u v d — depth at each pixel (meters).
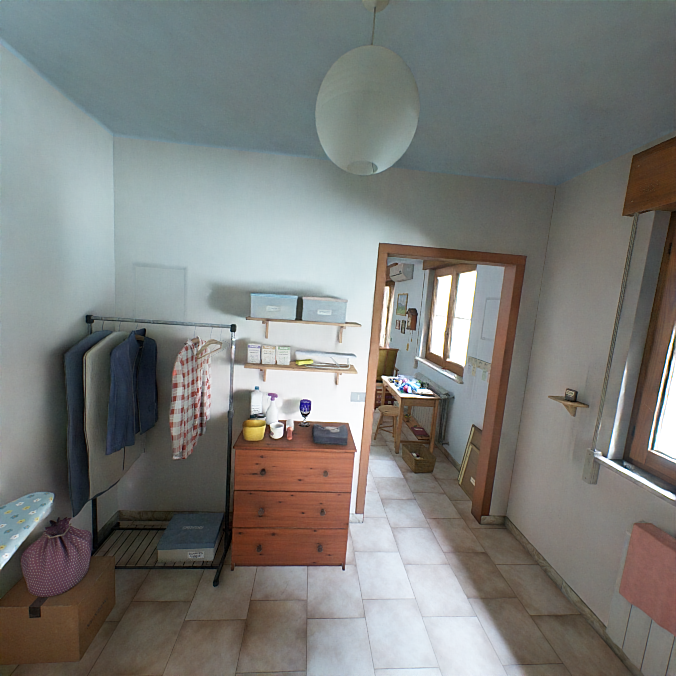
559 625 1.665
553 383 2.042
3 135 1.233
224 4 0.986
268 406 2.167
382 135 0.865
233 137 1.818
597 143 1.609
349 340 2.151
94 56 1.252
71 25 1.109
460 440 3.196
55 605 1.310
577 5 0.909
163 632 1.491
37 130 1.379
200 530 1.907
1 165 1.233
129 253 1.970
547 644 1.564
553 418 2.024
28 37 1.178
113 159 1.895
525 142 1.648
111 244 1.931
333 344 2.146
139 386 1.843
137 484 2.166
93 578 1.443
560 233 2.063
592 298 1.798
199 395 1.895
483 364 2.839
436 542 2.193
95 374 1.552
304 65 1.219
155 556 1.912
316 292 2.092
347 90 0.817
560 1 0.901
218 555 1.952
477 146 1.722
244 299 2.061
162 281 2.007
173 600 1.649
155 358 1.972
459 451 3.202
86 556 1.431
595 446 1.684
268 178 1.977
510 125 1.509
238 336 2.089
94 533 1.870
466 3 0.927
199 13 1.024
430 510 2.536
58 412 1.598
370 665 1.417
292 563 1.906
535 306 2.224
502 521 2.419
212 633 1.503
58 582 1.343
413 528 2.316
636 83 1.188
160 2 0.995
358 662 1.426
